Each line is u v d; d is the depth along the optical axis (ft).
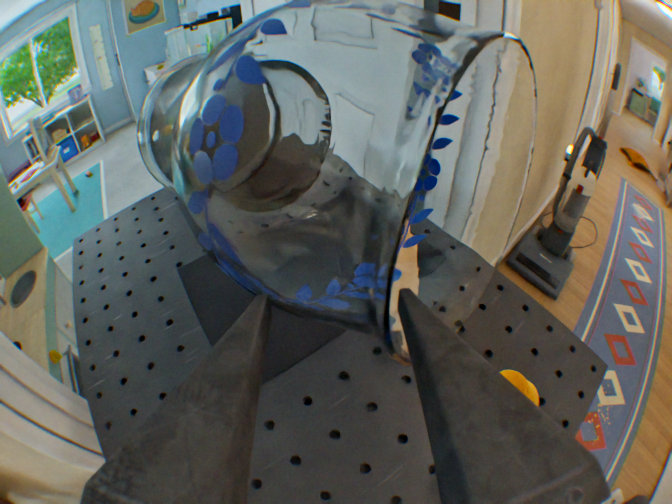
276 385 1.141
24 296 2.482
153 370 1.166
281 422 1.033
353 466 0.908
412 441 0.957
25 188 4.909
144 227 1.861
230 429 0.189
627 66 10.041
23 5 2.822
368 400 1.086
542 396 0.995
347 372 1.173
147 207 2.023
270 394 1.114
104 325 1.319
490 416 0.182
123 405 1.029
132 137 9.543
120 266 1.617
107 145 9.502
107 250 1.725
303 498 0.824
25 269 2.580
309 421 1.036
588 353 1.081
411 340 0.291
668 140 9.591
